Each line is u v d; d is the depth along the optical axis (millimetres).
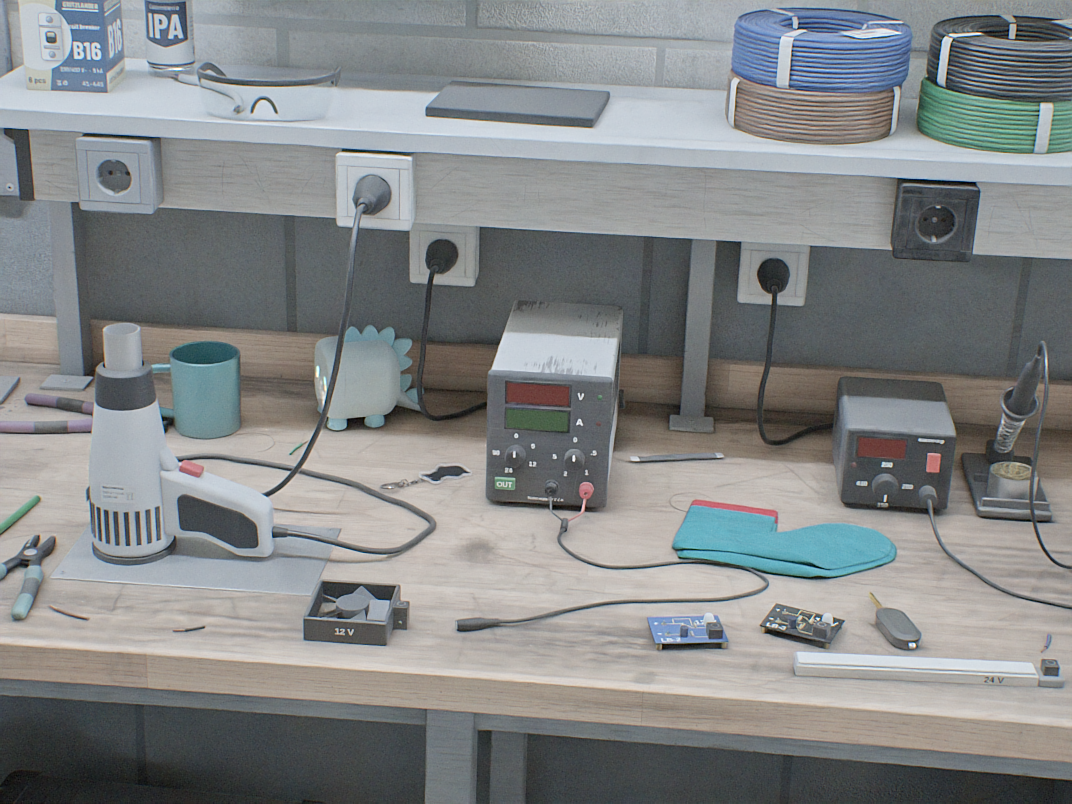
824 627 1725
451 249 2184
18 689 1772
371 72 2164
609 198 1954
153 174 1957
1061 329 2217
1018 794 2469
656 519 1974
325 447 2123
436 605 1781
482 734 2514
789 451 2156
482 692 1667
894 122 1944
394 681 1671
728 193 1940
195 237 2274
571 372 1941
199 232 2271
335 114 1966
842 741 1651
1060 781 2387
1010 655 1731
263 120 1930
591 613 1776
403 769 2548
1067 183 1863
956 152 1895
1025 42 1883
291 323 2308
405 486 2030
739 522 1963
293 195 1986
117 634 1712
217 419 2127
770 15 1995
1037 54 1853
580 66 2148
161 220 2270
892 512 2011
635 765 2509
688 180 1939
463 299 2273
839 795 2496
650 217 1958
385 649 1700
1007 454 2099
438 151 1911
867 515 2002
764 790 2505
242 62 2185
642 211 1956
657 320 2259
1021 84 1866
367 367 2139
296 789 2576
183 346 2154
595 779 2524
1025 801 2472
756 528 1951
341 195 1934
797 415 2260
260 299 2298
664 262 2230
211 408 2119
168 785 2592
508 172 1954
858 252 2202
